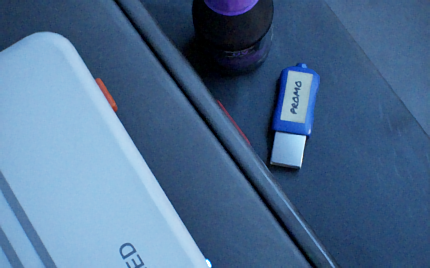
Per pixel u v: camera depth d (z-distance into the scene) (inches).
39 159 15.44
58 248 15.14
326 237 18.04
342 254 17.97
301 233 16.28
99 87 16.03
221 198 16.44
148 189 15.31
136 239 15.14
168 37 17.10
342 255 17.97
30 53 15.80
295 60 18.76
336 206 18.16
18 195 15.33
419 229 18.03
